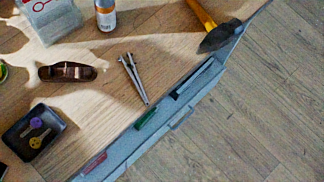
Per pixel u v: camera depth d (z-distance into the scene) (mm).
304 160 1857
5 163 840
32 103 893
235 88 1959
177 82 946
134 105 914
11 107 885
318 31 2129
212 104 1915
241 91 1956
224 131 1870
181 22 1010
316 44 2098
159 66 958
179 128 1854
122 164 1441
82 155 860
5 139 850
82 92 914
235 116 1904
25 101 893
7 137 855
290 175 1824
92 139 875
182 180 1766
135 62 955
